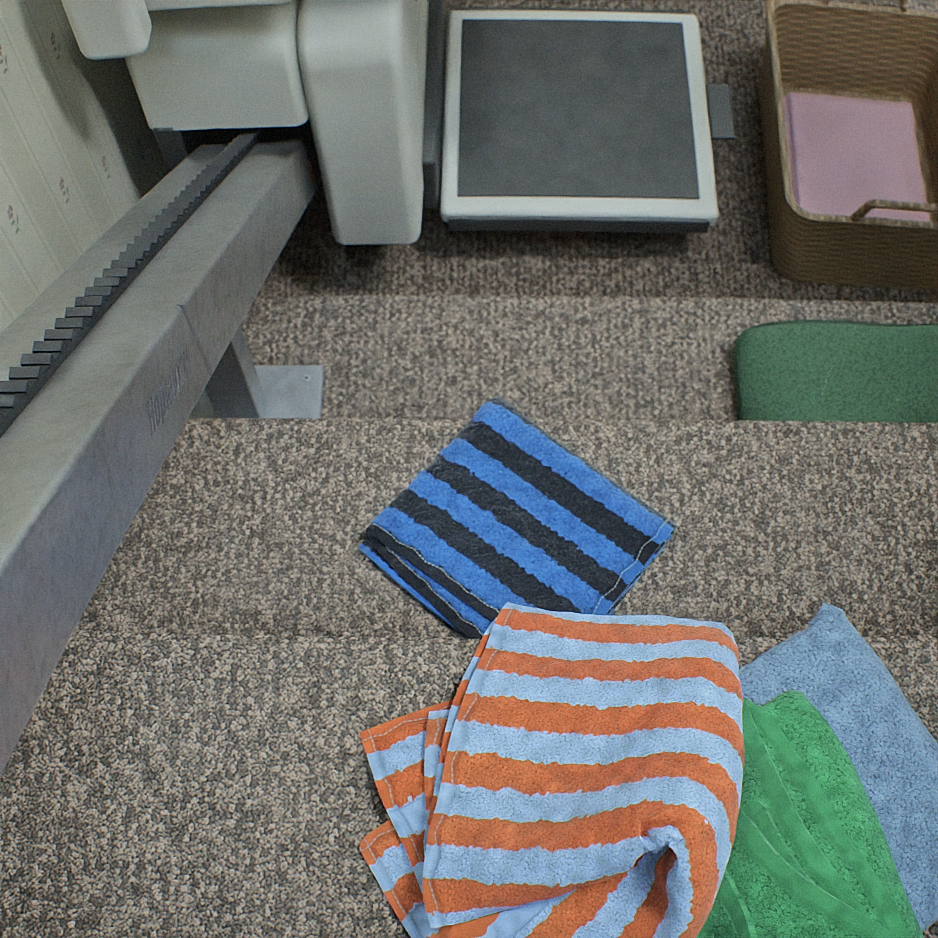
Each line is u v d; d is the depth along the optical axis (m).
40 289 1.012
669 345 1.216
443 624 0.908
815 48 1.512
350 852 0.654
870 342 1.165
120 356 0.669
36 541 0.507
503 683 0.664
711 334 1.220
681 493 0.943
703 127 1.423
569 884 0.581
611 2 1.643
